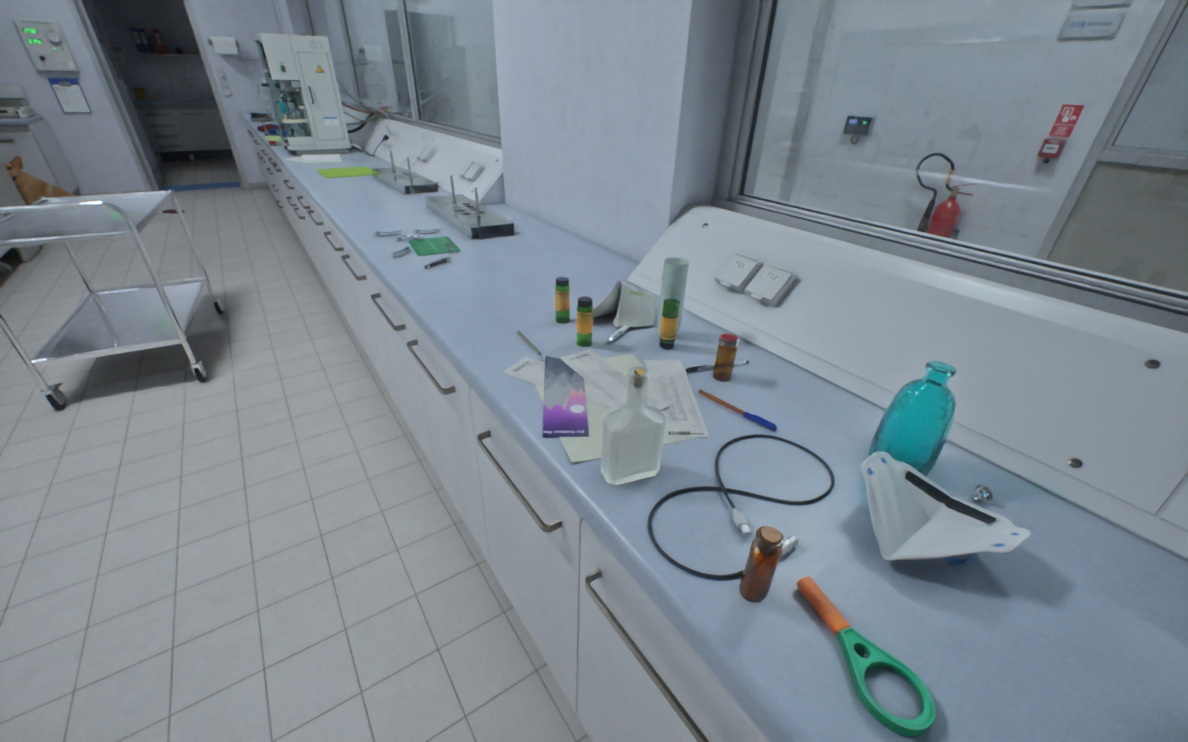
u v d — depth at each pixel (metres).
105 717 1.186
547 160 1.762
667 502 0.638
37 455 1.973
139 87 8.038
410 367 1.567
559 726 1.196
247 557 1.587
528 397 0.839
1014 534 0.538
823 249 1.042
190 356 2.368
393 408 2.317
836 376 0.904
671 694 0.593
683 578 0.541
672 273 0.970
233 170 7.674
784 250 1.094
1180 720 0.431
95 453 1.992
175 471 1.916
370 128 3.663
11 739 1.143
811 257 1.047
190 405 2.294
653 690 0.704
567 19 1.457
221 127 8.373
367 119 3.648
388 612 1.438
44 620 1.389
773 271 1.056
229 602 1.451
